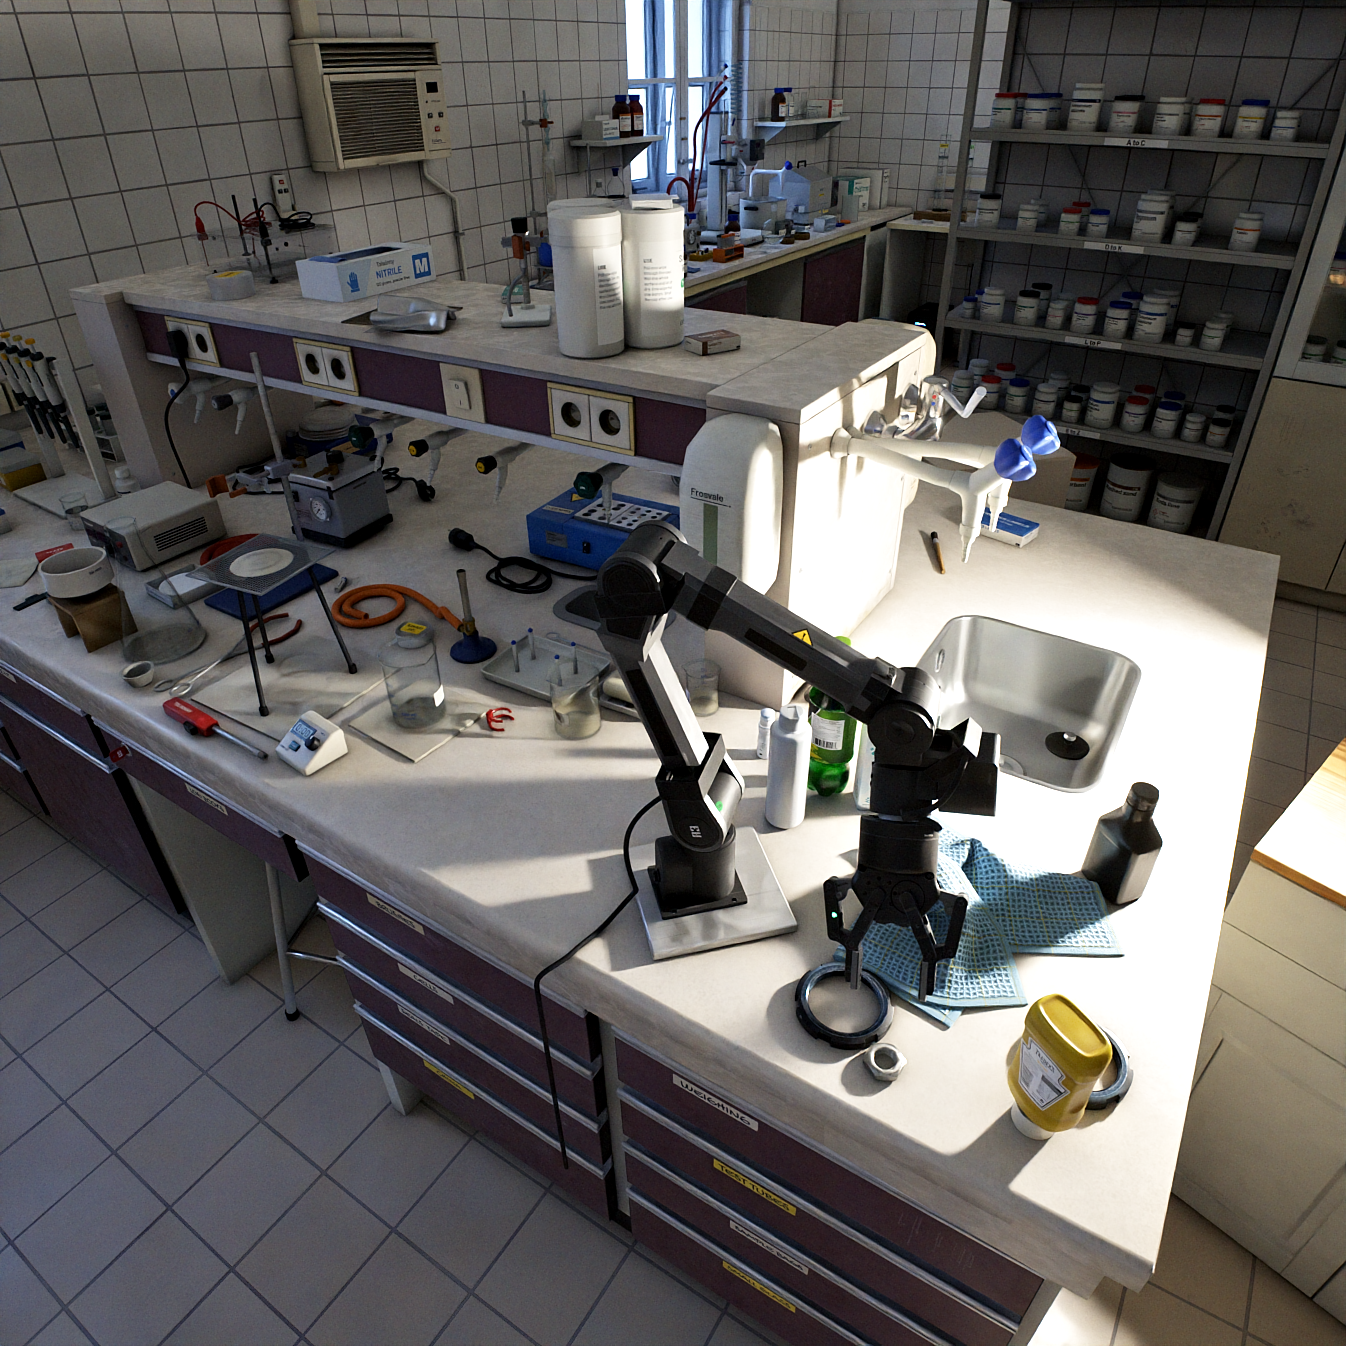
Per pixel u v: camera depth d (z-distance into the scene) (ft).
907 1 17.982
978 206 10.905
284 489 5.400
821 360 4.162
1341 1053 4.104
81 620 4.882
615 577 2.651
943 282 11.390
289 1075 6.023
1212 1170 4.946
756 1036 2.943
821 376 3.949
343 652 4.653
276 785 4.021
